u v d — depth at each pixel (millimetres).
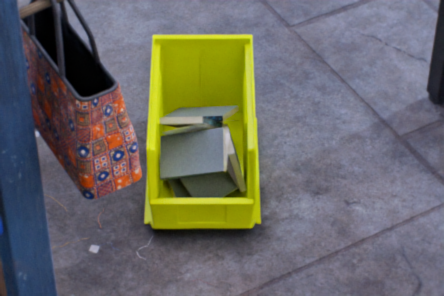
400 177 3121
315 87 3373
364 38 3527
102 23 3578
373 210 3038
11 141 1857
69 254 2933
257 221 3003
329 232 2985
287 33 3545
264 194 3077
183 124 2982
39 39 1976
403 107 3313
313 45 3504
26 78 1797
